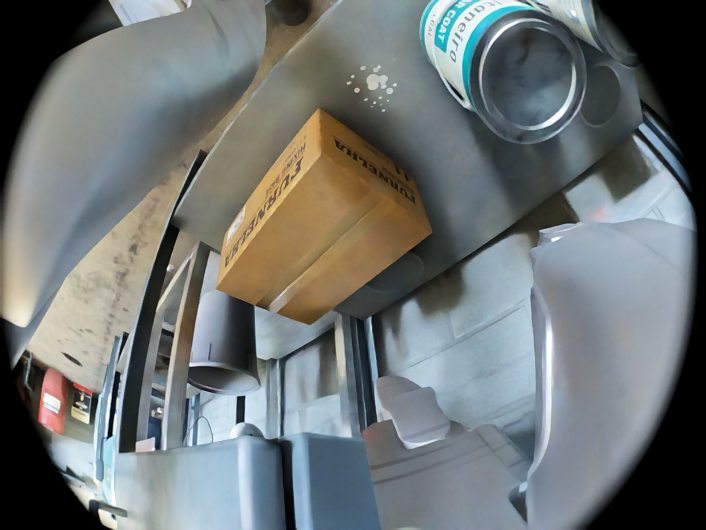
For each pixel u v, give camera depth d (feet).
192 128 0.283
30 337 0.496
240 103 2.239
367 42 1.318
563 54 0.781
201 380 2.768
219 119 0.390
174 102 0.225
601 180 1.885
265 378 4.278
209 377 2.850
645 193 1.518
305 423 3.327
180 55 0.228
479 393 2.110
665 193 1.356
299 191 1.416
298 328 3.458
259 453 0.263
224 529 0.222
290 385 3.807
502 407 1.926
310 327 3.458
